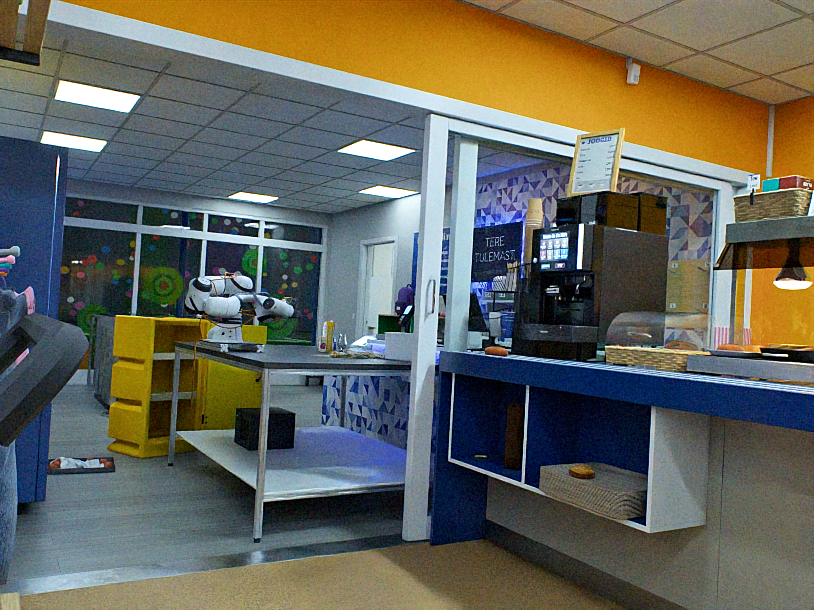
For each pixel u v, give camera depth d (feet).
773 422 6.361
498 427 11.354
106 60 15.072
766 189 9.017
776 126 15.510
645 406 8.866
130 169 27.033
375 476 12.290
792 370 7.778
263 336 18.205
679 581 8.305
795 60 13.039
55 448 16.751
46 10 5.975
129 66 15.337
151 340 16.201
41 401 1.352
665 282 11.019
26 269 11.316
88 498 12.624
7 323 4.213
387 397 17.012
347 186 28.068
